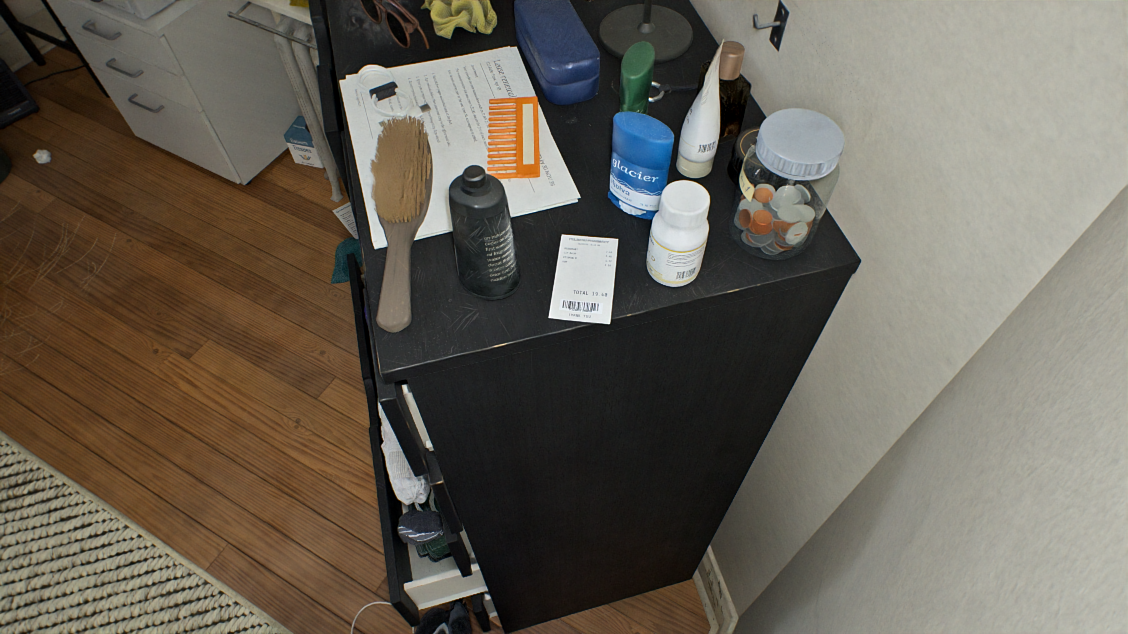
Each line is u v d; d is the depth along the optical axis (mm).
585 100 844
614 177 719
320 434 1923
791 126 630
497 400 735
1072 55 480
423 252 714
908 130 655
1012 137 543
